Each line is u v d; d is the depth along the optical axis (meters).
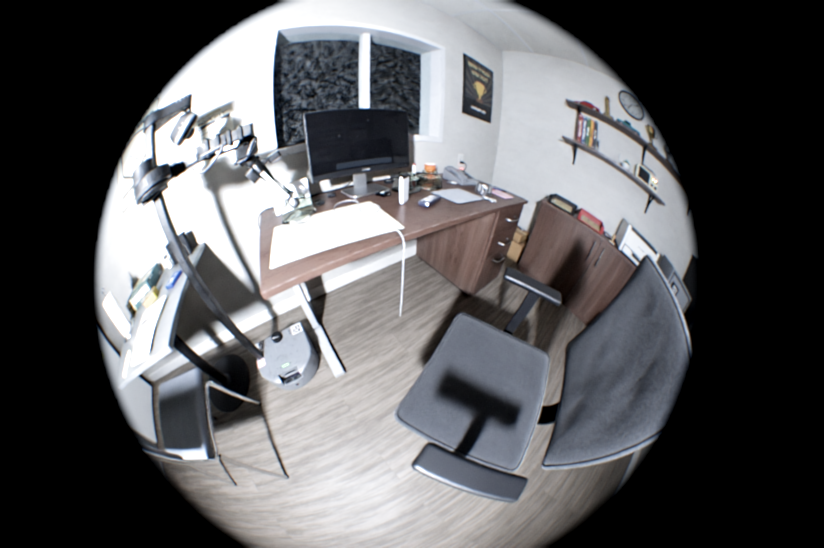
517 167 1.469
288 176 0.780
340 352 1.043
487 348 0.573
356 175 0.868
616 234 0.817
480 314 1.249
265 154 0.630
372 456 0.627
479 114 1.124
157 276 0.394
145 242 0.304
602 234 0.817
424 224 0.604
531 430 0.352
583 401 0.225
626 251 0.606
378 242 0.518
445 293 1.398
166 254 0.425
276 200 0.691
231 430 0.558
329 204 0.767
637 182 0.368
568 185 1.094
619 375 0.152
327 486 0.477
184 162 0.187
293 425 0.695
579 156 0.840
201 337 0.833
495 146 1.500
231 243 0.761
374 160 0.798
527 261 1.469
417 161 1.178
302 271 0.428
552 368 0.886
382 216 0.646
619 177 0.563
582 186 0.968
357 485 0.504
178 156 0.279
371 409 0.809
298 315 1.227
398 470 0.576
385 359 1.021
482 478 0.169
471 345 0.586
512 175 1.567
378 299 1.352
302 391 0.845
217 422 0.555
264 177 0.447
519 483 0.141
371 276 1.531
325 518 0.321
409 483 0.522
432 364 0.551
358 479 0.530
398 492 0.485
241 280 0.910
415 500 0.448
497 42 0.474
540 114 0.907
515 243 1.622
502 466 0.291
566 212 0.990
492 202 0.846
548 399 0.743
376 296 1.373
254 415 0.679
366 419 0.769
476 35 0.446
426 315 1.251
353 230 0.570
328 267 0.456
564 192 1.165
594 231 0.814
